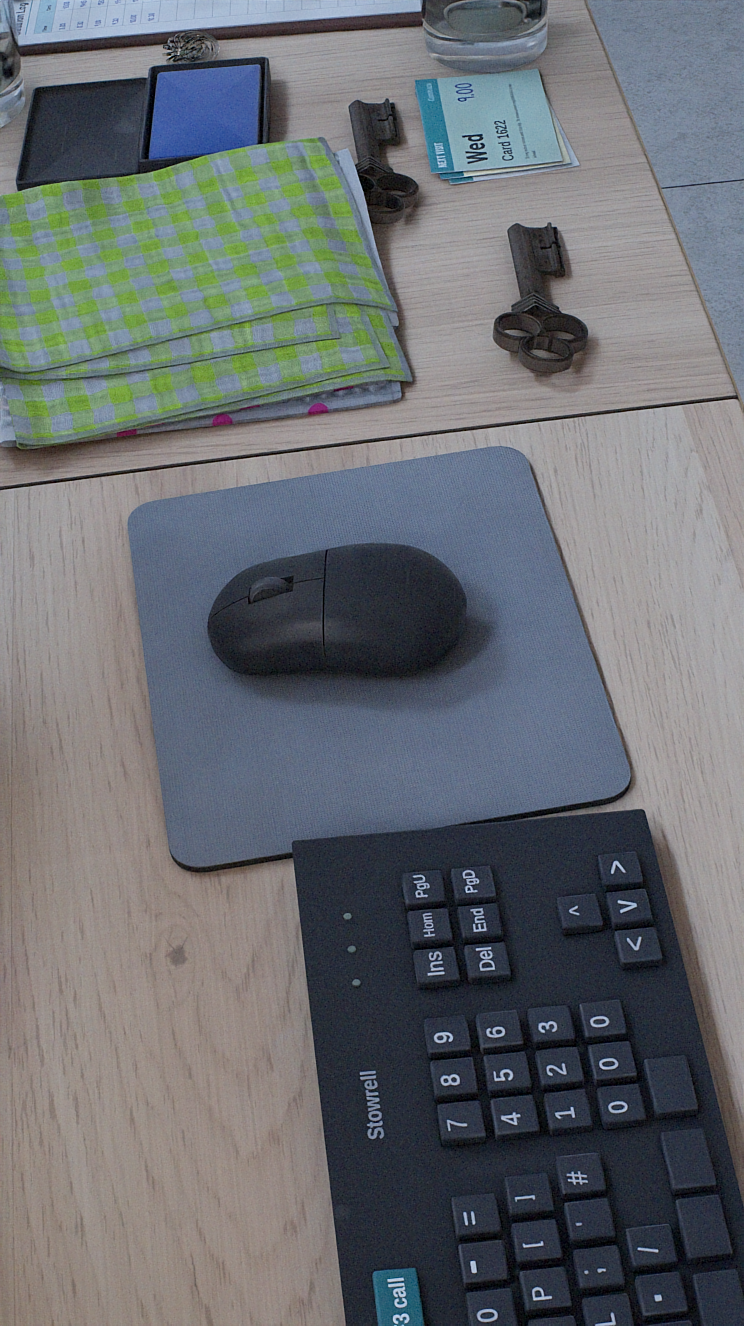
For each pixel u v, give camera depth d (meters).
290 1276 0.783
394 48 1.385
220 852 0.922
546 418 1.111
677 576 1.023
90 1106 0.842
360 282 1.178
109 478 1.105
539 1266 0.758
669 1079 0.807
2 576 1.060
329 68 1.373
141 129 1.322
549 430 1.105
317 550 1.049
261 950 0.889
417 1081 0.816
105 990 0.881
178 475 1.102
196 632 1.016
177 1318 0.774
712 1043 0.840
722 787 0.931
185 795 0.946
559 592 1.016
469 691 0.976
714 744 0.948
